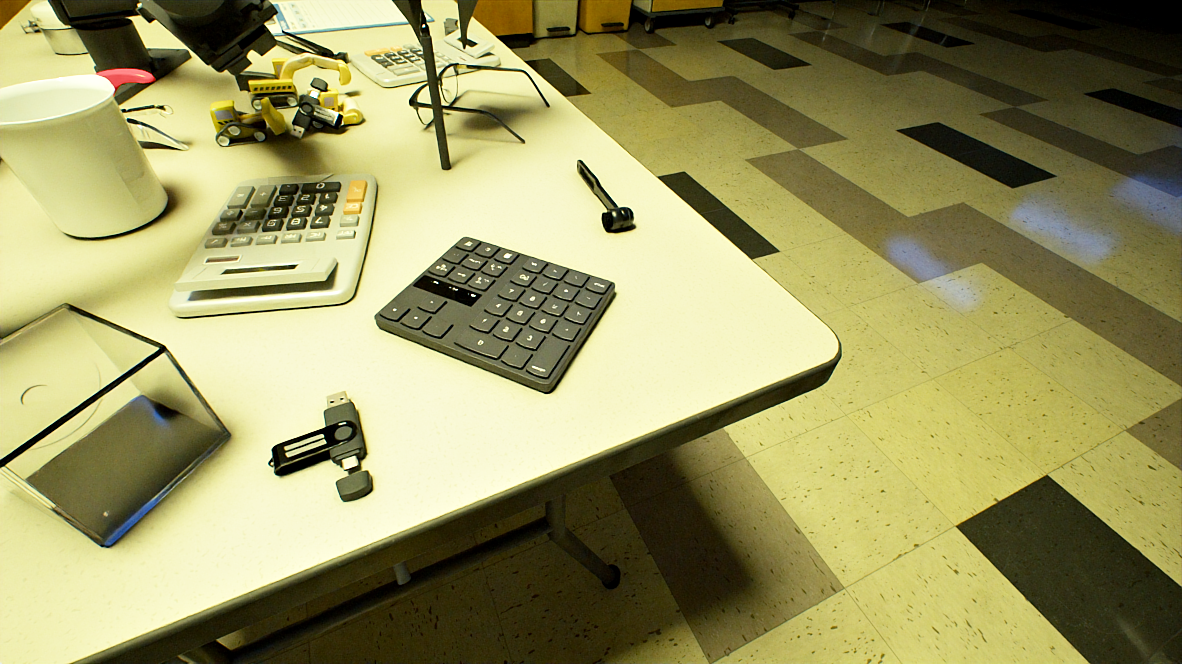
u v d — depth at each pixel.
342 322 0.390
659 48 3.389
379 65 0.762
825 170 2.223
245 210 0.472
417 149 0.599
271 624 0.903
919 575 1.005
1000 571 1.016
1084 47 3.788
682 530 1.052
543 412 0.337
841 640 0.918
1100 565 1.032
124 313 0.388
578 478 0.318
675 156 2.267
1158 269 1.781
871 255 1.778
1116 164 2.374
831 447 1.209
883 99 2.866
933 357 1.434
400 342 0.377
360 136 0.618
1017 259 1.793
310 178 0.517
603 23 3.494
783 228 1.880
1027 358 1.445
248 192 0.488
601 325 0.398
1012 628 0.942
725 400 0.350
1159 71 3.431
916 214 1.986
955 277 1.705
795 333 0.399
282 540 0.271
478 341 0.364
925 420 1.276
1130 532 1.085
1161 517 1.112
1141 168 2.353
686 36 3.613
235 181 0.532
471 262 0.429
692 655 0.893
